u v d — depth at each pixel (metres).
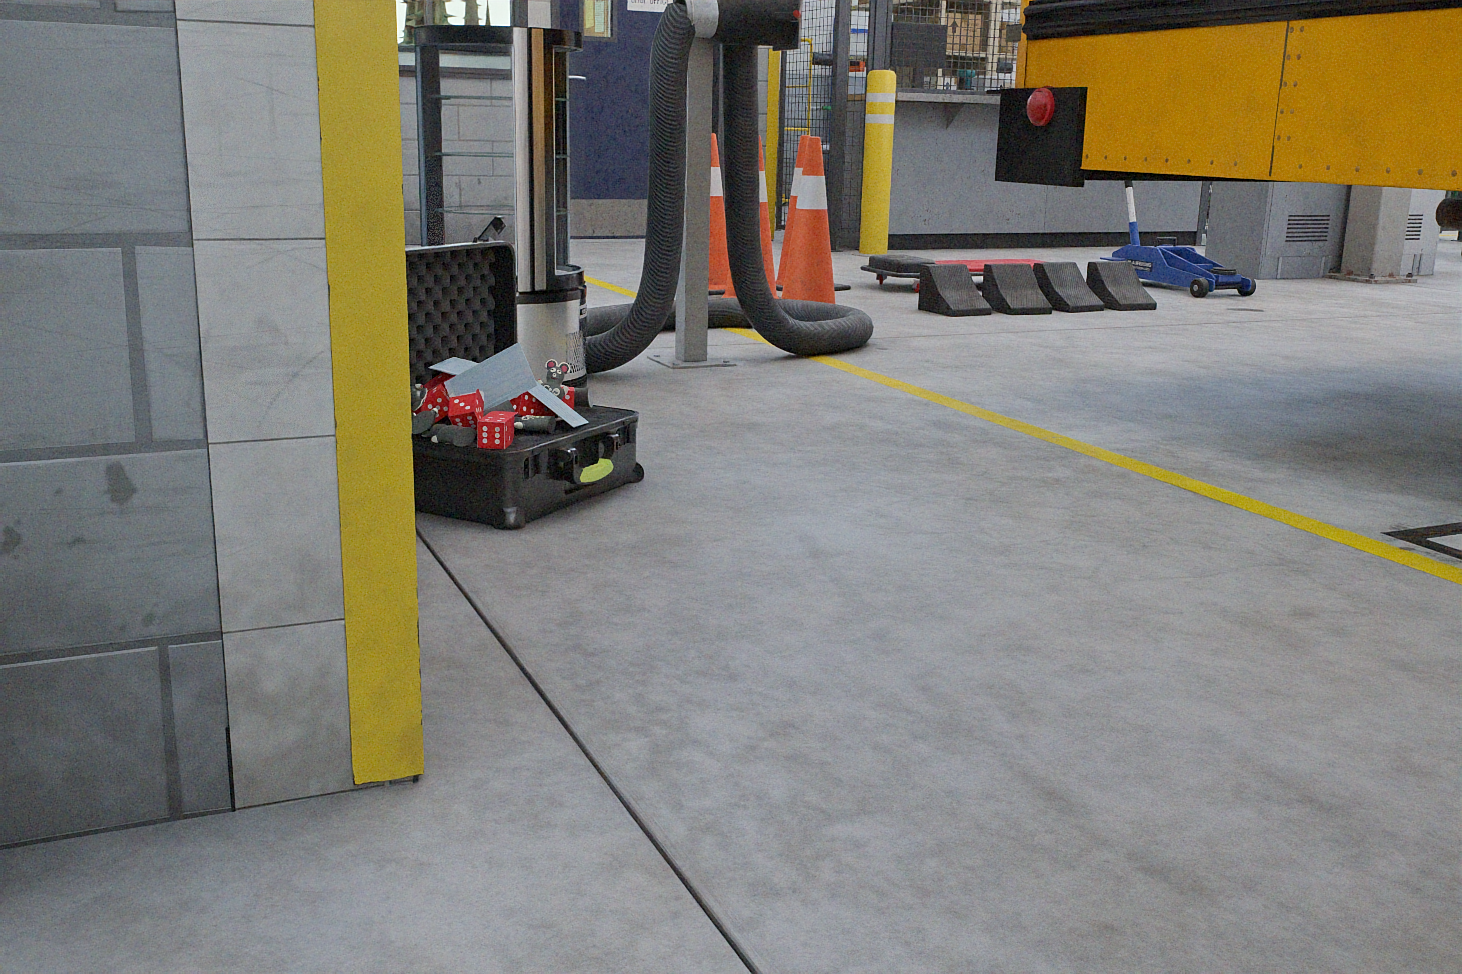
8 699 1.380
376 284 1.422
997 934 1.307
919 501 2.829
